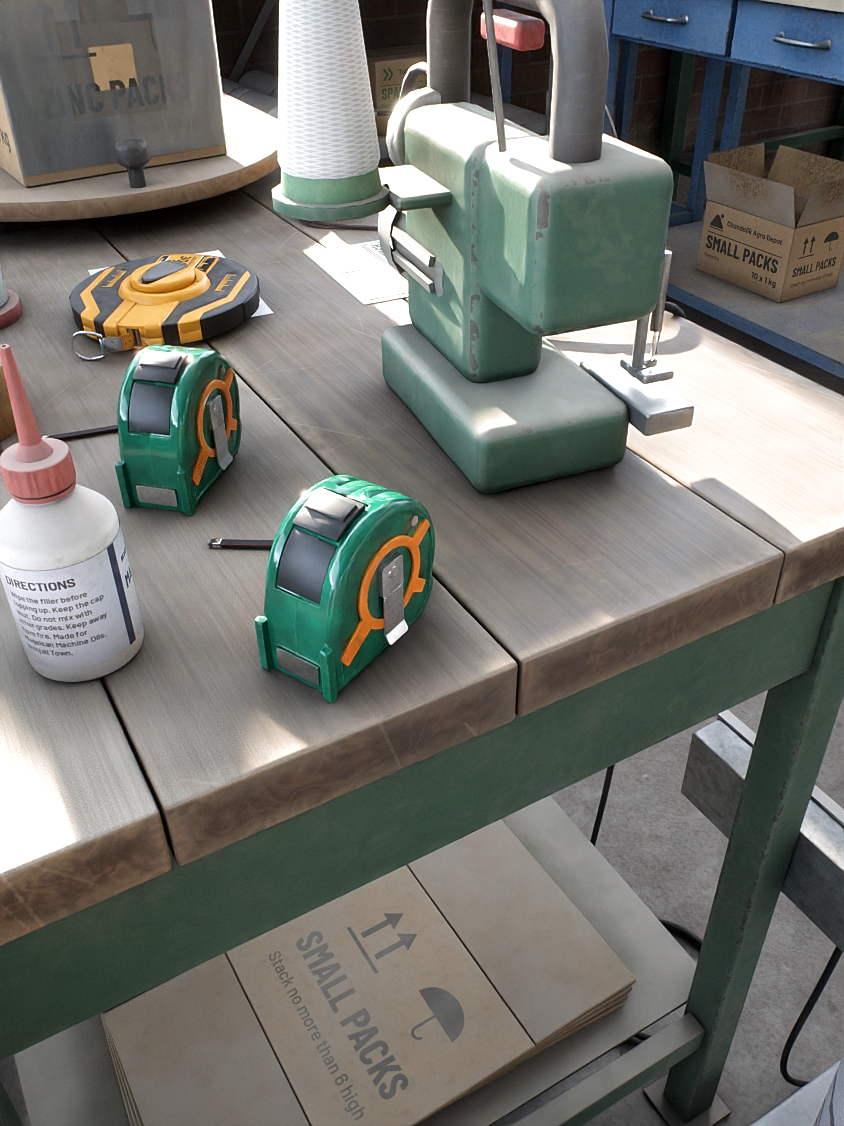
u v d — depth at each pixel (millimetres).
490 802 602
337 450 654
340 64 531
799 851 865
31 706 463
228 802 430
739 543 563
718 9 2281
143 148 969
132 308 797
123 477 586
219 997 1015
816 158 2624
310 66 529
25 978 477
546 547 562
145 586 537
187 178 1017
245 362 766
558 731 600
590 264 527
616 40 2630
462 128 577
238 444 645
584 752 627
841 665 729
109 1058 993
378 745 461
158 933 509
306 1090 938
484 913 1091
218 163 1063
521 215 518
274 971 1038
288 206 568
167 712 459
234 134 1168
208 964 1045
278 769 435
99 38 963
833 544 576
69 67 961
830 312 2519
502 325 609
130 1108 941
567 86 492
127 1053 969
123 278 846
